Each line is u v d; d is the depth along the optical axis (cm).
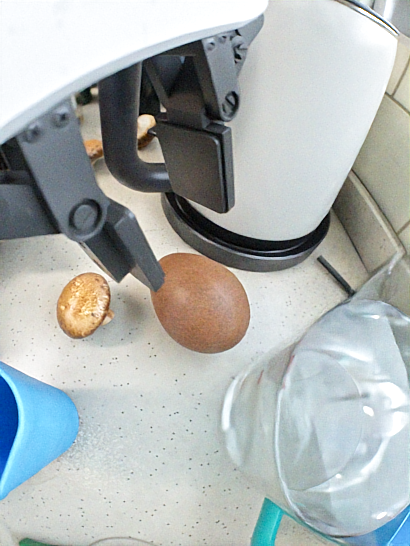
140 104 30.1
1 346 16.3
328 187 16.0
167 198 21.9
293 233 19.5
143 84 27.4
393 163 18.7
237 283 15.4
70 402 14.3
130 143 13.2
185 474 14.4
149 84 27.5
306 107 10.8
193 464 14.8
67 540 10.4
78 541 10.6
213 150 7.7
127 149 13.4
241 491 14.1
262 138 13.0
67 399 14.1
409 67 11.6
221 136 7.3
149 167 16.3
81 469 13.5
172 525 12.5
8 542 8.1
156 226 23.1
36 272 19.5
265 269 21.7
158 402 16.4
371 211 22.1
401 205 19.2
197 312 14.0
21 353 16.4
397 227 20.2
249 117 12.4
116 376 16.8
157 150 28.6
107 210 6.2
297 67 9.2
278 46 8.6
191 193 10.7
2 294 18.1
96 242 6.6
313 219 18.8
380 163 20.3
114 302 19.3
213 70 5.5
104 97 10.3
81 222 5.4
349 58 7.9
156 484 13.8
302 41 7.9
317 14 6.3
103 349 17.6
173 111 7.5
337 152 13.2
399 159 17.9
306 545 11.8
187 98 7.0
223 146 7.6
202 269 15.0
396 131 17.0
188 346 15.3
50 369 16.3
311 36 7.5
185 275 14.8
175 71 6.9
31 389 8.8
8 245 20.3
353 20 5.8
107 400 16.0
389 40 6.3
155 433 15.4
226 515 13.2
